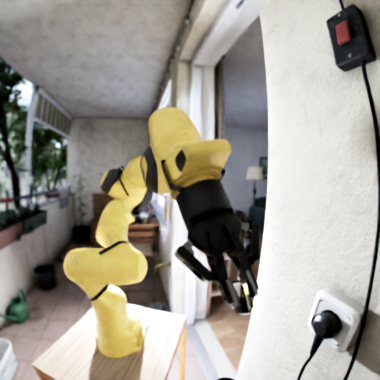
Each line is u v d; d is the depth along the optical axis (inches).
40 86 74.33
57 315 54.26
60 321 51.71
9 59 46.80
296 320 11.40
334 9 7.15
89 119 135.39
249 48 54.56
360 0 5.35
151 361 19.30
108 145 141.78
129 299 71.14
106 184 26.36
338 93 8.65
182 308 59.33
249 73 72.02
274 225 14.89
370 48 5.62
